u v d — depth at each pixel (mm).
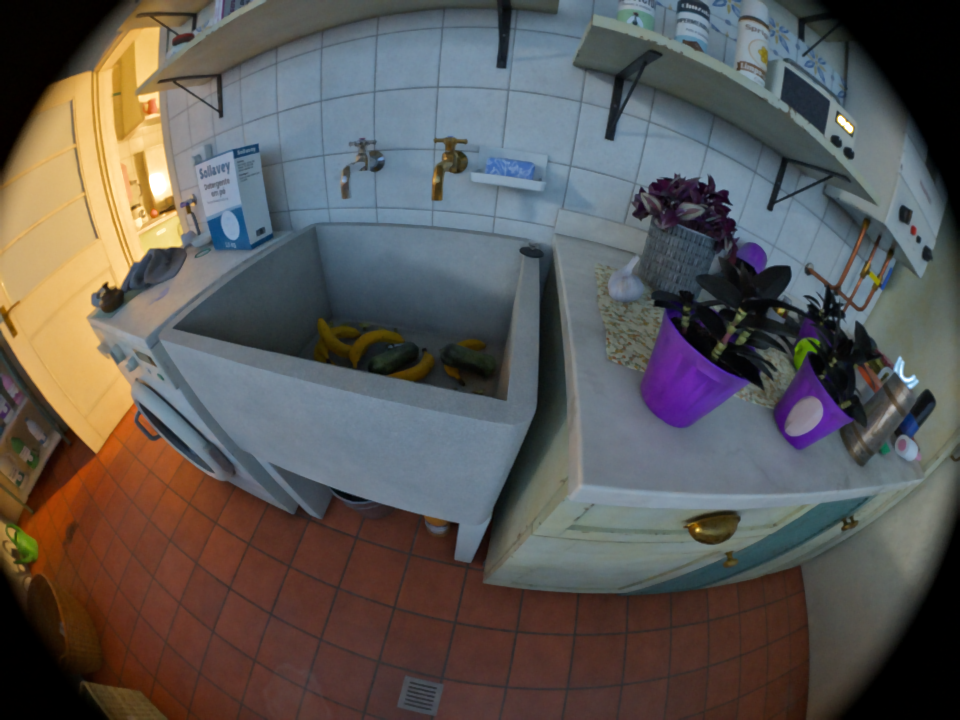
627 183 513
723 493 185
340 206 669
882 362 300
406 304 811
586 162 507
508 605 777
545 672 600
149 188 1140
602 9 251
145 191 1141
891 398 129
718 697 377
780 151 296
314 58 384
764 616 568
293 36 315
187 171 583
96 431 794
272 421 384
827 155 159
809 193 332
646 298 426
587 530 321
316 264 739
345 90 452
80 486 609
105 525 569
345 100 470
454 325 829
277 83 421
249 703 362
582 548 372
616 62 286
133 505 712
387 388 290
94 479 686
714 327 181
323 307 824
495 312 777
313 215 693
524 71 395
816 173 254
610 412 248
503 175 500
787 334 134
